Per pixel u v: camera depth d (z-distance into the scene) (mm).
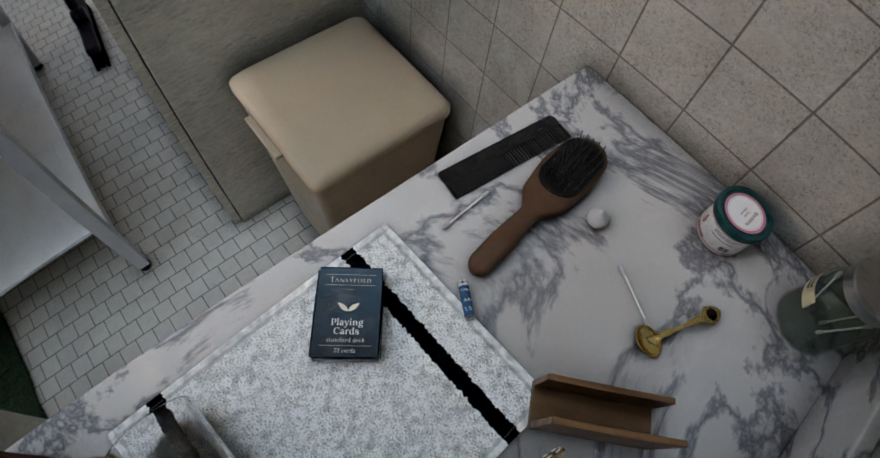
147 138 1488
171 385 423
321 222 1106
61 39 1650
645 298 507
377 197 1053
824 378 483
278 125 875
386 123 897
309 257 494
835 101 420
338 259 491
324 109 899
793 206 520
